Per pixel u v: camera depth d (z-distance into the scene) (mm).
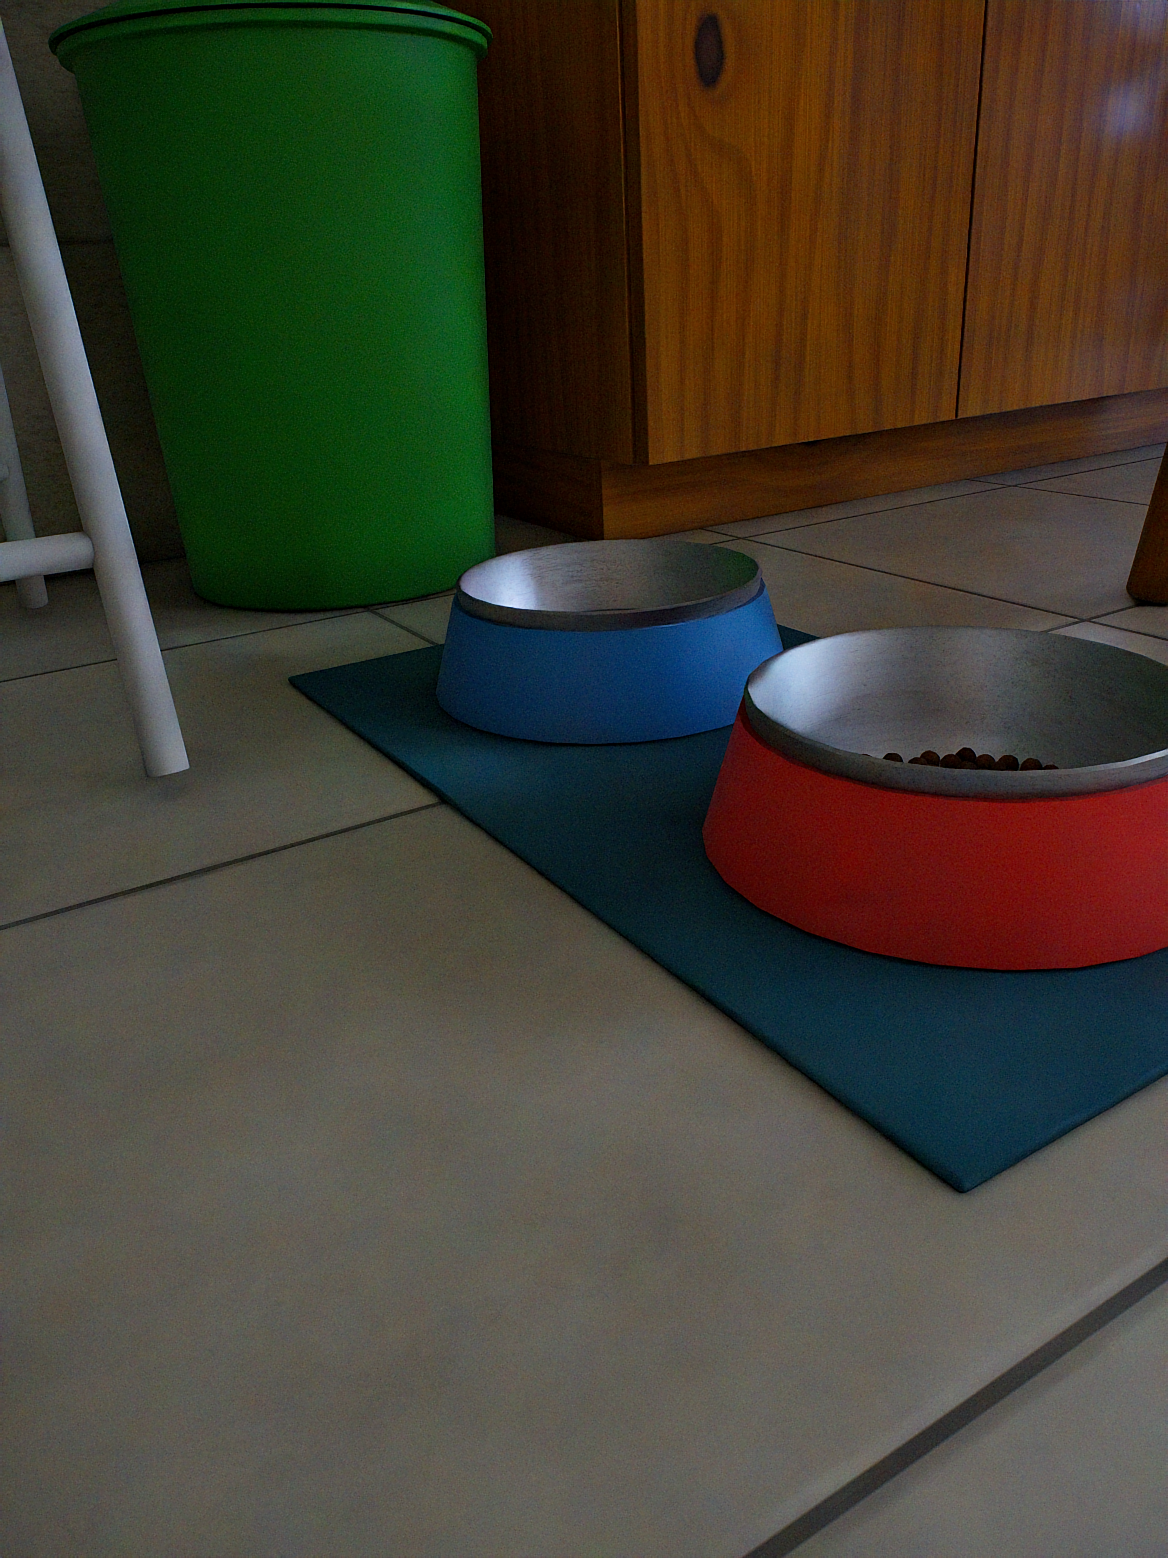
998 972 362
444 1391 240
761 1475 220
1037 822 354
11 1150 316
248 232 716
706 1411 233
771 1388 237
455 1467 225
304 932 414
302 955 400
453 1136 312
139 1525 217
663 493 984
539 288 956
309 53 682
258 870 461
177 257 734
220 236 719
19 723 637
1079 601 749
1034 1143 293
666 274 847
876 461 1098
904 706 504
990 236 998
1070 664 472
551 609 688
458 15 723
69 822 512
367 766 554
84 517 508
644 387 871
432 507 823
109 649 762
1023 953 359
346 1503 219
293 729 606
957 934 362
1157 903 365
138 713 522
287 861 467
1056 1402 231
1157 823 362
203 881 454
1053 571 821
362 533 803
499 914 419
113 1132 320
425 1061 342
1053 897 357
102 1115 327
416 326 771
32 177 486
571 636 546
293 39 676
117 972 396
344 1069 341
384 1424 234
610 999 367
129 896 446
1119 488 1086
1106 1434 224
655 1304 258
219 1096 332
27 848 490
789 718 480
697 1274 265
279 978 388
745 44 823
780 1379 239
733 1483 219
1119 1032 332
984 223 990
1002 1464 220
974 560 862
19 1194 300
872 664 497
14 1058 354
